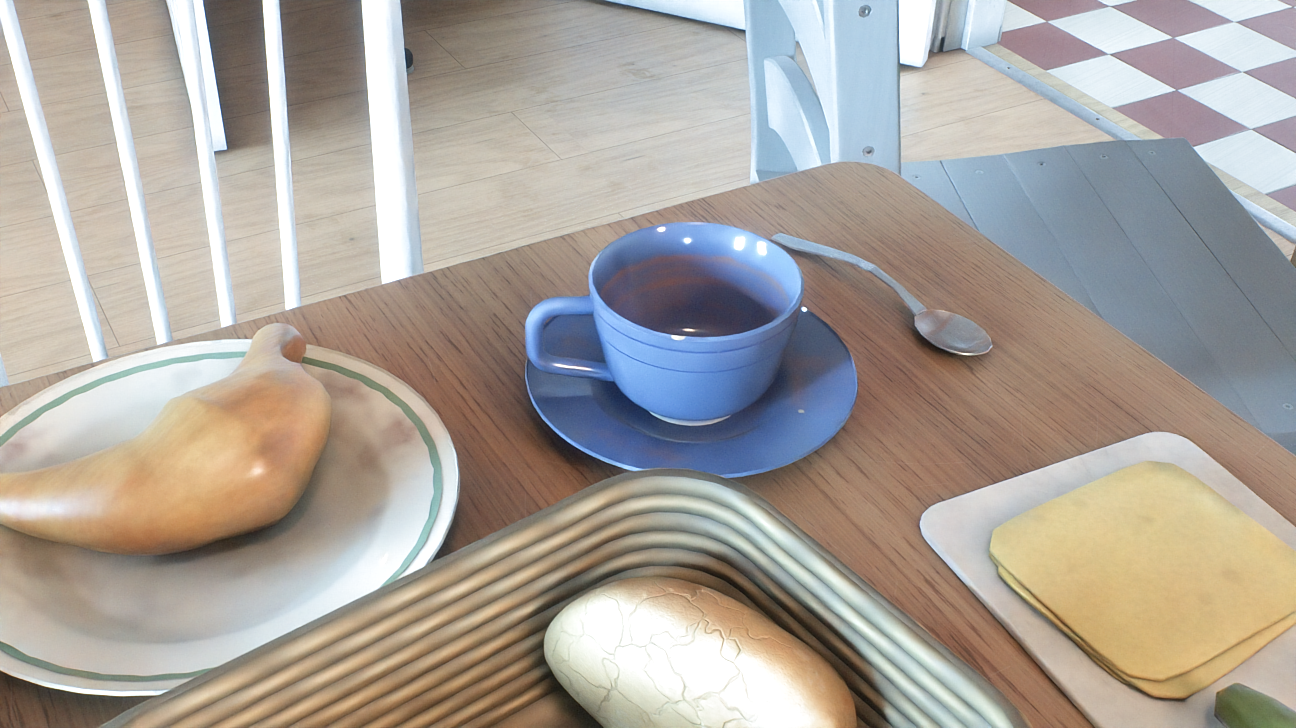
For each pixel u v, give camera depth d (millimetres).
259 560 544
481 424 624
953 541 567
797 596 461
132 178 1049
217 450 523
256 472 526
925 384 656
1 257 2084
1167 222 1357
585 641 449
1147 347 1203
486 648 463
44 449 579
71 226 1056
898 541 572
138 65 2605
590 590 483
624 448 587
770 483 598
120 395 606
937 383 656
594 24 2807
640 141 2424
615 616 442
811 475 603
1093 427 634
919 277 728
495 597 458
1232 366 1176
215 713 406
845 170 815
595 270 602
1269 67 2734
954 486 599
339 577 528
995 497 589
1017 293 718
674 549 489
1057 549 554
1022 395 651
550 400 609
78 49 2652
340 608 426
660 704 439
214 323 1966
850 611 443
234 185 2268
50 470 537
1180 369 1177
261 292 2030
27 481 535
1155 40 2821
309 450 550
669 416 601
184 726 402
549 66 2649
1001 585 548
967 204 1397
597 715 464
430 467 572
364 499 571
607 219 2216
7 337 1927
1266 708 475
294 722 425
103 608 522
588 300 595
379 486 571
